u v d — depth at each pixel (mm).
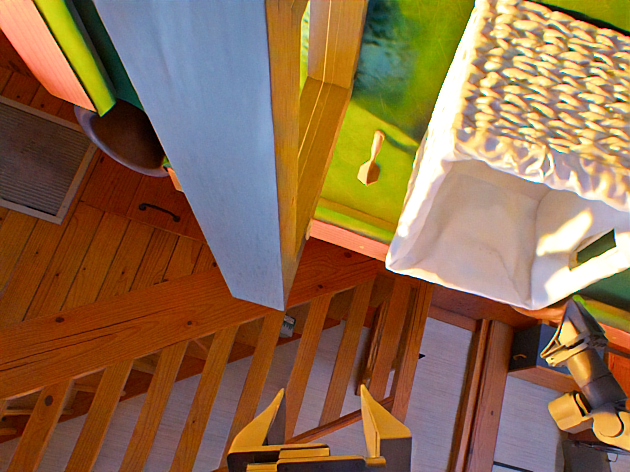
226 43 130
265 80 141
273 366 2704
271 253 291
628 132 343
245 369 2656
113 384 1560
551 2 364
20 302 1539
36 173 1631
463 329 3104
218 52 134
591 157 325
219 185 217
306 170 427
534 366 2689
